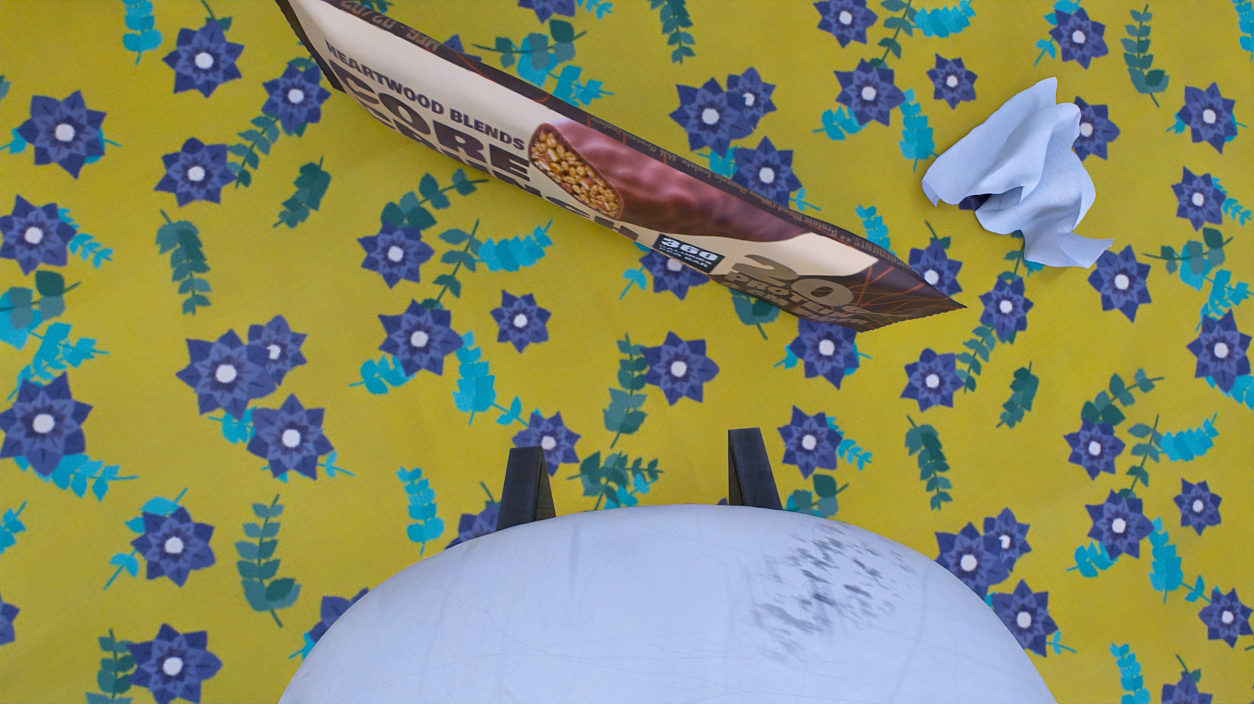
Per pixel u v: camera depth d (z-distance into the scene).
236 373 0.213
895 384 0.239
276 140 0.220
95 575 0.204
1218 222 0.259
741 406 0.232
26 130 0.211
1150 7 0.262
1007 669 0.056
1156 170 0.257
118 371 0.209
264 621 0.209
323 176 0.221
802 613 0.053
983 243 0.247
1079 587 0.242
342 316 0.218
